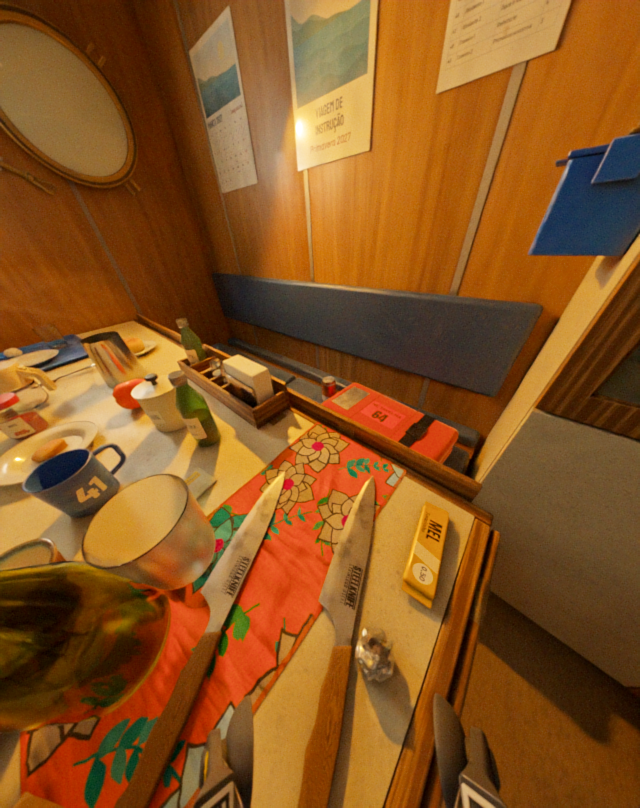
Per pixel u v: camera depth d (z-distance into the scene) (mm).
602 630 544
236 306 1486
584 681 642
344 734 193
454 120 523
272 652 233
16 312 996
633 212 292
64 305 1094
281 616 254
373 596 264
